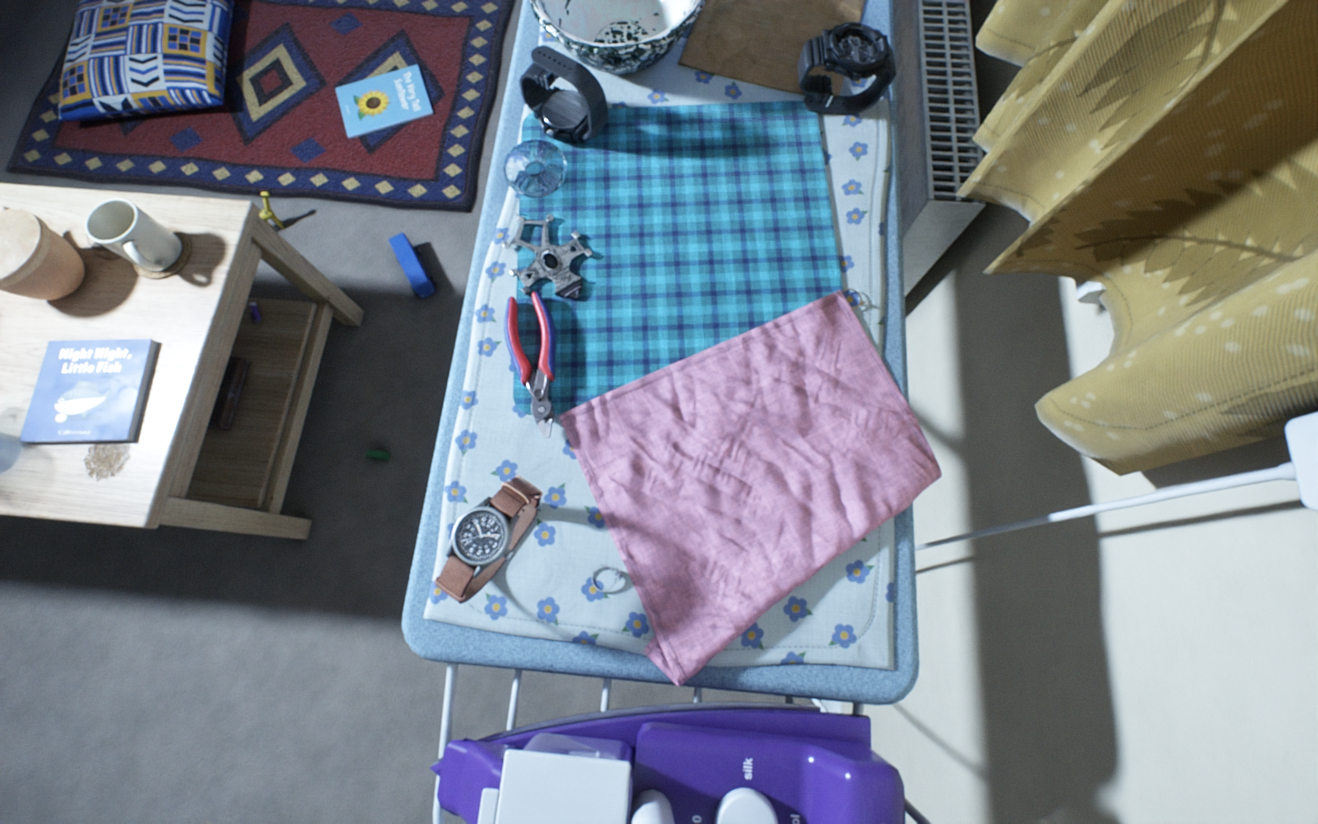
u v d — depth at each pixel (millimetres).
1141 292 438
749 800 346
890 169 524
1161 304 420
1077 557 517
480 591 424
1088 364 523
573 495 443
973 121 698
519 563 429
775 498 438
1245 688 363
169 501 928
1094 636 490
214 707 1206
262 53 1696
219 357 1023
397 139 1602
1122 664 459
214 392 1018
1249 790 355
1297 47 277
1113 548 477
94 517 883
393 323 1450
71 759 1182
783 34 568
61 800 1161
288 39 1710
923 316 883
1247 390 306
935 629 766
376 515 1315
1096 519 498
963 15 747
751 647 410
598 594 422
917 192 689
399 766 1171
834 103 539
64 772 1176
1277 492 353
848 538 422
